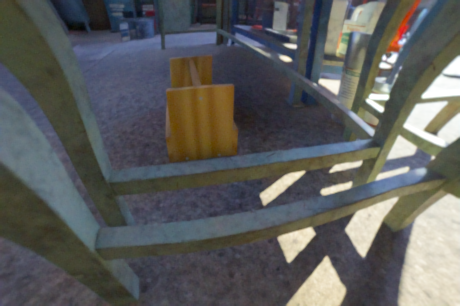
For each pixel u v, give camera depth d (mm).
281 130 772
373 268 362
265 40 1286
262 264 382
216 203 503
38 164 144
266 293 333
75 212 183
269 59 927
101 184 282
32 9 168
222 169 327
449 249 406
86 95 234
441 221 459
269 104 941
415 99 334
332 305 312
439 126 823
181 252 241
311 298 322
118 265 262
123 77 1250
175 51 1844
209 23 4883
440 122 814
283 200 516
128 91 1046
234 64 1458
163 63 1486
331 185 558
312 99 951
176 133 561
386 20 488
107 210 315
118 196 328
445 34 282
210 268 372
